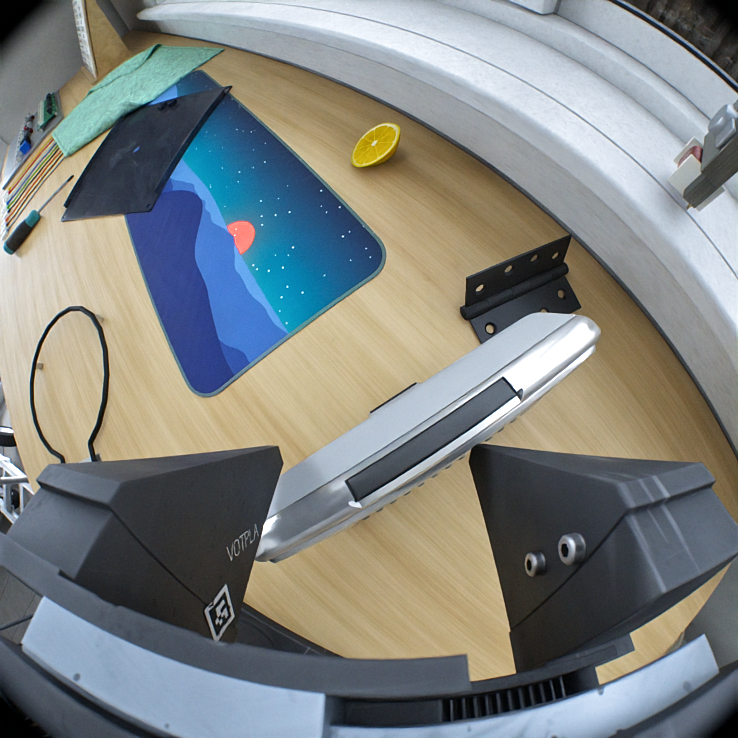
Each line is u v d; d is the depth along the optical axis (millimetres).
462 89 171
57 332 280
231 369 250
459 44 175
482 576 210
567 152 153
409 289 253
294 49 279
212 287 265
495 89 161
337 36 192
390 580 215
